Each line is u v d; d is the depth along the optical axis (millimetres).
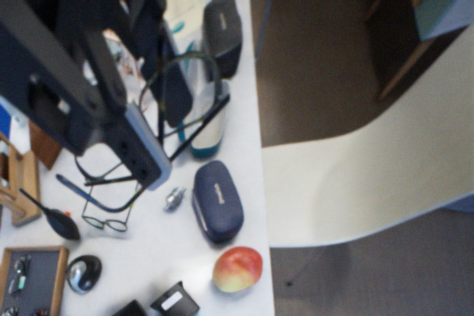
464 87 345
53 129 71
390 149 453
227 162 347
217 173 305
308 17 1041
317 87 986
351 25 968
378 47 919
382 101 889
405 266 798
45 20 65
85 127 68
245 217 326
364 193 489
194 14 407
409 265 794
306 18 1044
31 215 476
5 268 487
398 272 803
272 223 578
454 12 617
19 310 464
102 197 431
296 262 927
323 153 553
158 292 362
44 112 68
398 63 886
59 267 415
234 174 341
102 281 405
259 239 315
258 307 304
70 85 57
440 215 781
